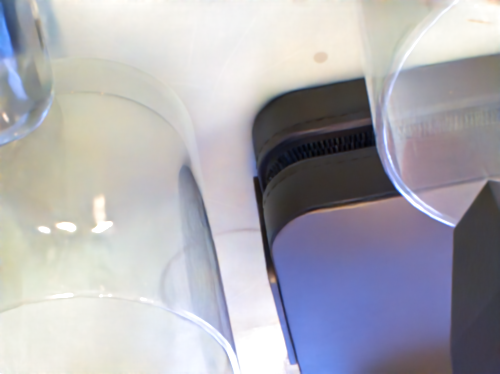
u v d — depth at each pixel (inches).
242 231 13.85
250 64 11.51
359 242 11.09
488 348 4.62
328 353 12.79
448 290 11.84
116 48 11.15
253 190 13.21
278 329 15.76
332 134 11.46
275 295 11.94
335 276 11.52
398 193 10.66
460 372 4.86
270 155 11.71
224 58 11.40
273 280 11.73
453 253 5.06
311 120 11.51
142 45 11.15
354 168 10.97
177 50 11.25
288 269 11.46
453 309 4.98
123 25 10.90
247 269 14.52
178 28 11.00
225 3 10.78
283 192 11.12
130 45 11.14
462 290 4.90
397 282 11.65
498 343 4.54
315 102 11.66
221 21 10.97
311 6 10.90
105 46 11.11
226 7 10.82
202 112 12.05
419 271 11.52
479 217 4.82
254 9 10.88
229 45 11.26
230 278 14.65
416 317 12.23
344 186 10.85
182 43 11.18
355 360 12.93
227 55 11.37
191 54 11.32
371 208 10.74
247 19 10.98
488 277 4.65
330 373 13.21
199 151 12.57
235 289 14.87
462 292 4.90
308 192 10.91
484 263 4.71
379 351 12.78
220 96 11.86
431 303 12.02
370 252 11.21
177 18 10.89
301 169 11.12
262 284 14.83
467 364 4.80
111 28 10.92
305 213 10.79
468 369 4.79
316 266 11.39
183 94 11.79
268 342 16.02
